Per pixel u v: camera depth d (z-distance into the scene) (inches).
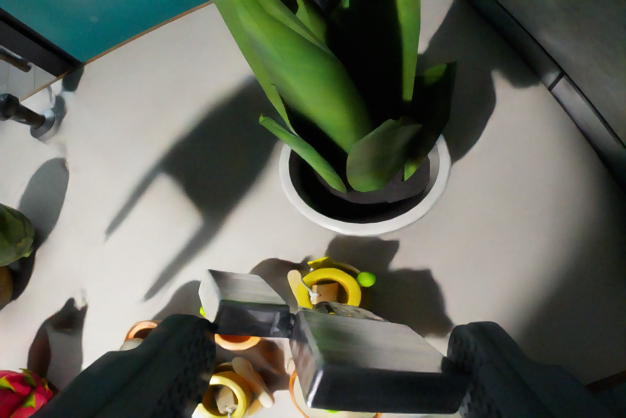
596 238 10.22
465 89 12.91
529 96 12.22
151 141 15.71
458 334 3.21
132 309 13.37
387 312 11.20
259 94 15.04
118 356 2.42
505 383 2.11
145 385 2.13
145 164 15.38
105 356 2.41
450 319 10.65
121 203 15.07
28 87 78.23
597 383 8.88
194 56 16.78
